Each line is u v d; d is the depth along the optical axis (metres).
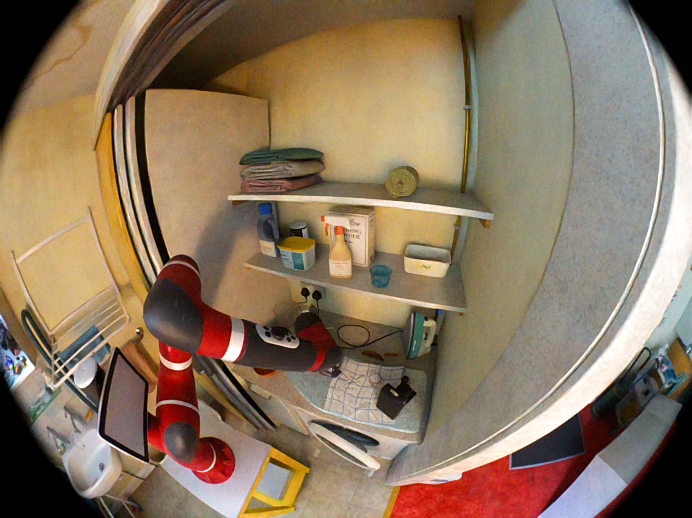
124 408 0.172
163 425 0.247
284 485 0.633
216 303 0.719
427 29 0.457
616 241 0.072
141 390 0.268
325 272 0.775
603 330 0.073
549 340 0.143
